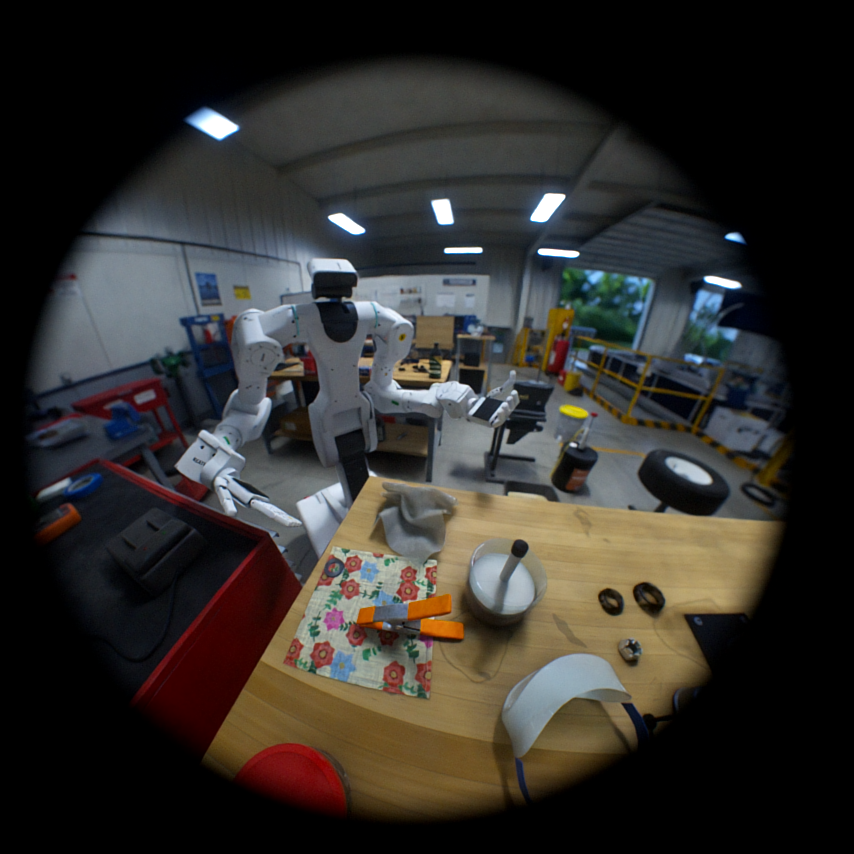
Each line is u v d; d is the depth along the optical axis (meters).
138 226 1.740
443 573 0.382
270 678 0.233
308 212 4.360
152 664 0.208
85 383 1.646
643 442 2.457
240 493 0.378
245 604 0.351
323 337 0.595
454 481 1.944
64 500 0.449
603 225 4.598
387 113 2.242
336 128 2.462
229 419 0.600
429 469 1.874
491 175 3.620
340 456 0.834
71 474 0.549
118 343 1.894
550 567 0.377
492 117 2.241
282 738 0.178
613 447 2.369
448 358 3.568
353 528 0.472
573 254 5.291
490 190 4.066
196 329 2.797
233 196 2.711
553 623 0.292
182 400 2.605
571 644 0.262
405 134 2.673
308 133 2.492
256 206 3.156
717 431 2.349
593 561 0.375
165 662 0.206
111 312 1.754
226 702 0.284
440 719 0.204
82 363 1.590
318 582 0.363
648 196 2.972
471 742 0.182
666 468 1.076
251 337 0.494
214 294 2.933
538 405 1.687
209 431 2.827
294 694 0.221
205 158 2.104
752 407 2.202
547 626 0.290
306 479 1.971
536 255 6.984
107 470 0.594
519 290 7.732
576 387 4.088
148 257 1.953
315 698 0.220
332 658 0.263
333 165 3.342
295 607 0.323
